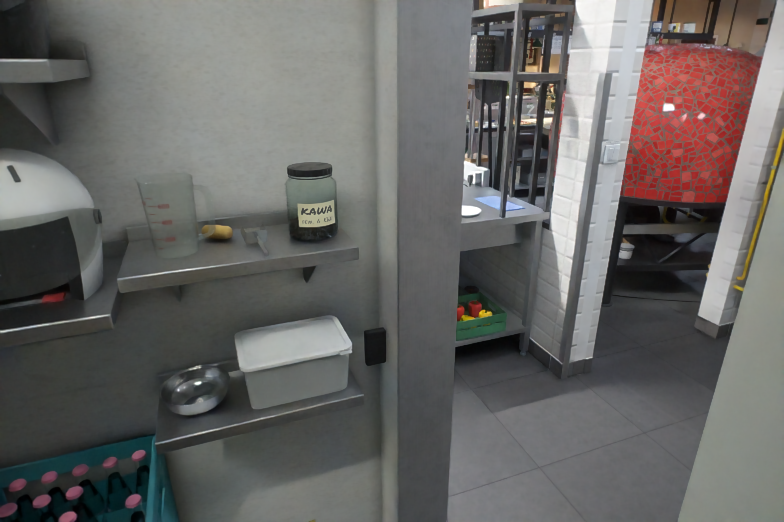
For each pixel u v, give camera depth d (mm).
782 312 326
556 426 2424
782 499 343
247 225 1140
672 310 3538
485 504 2001
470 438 2350
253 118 1076
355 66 1114
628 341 3152
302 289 1259
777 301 328
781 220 319
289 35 1044
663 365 2903
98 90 959
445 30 995
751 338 348
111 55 947
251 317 1236
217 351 1235
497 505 1996
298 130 1119
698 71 2987
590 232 2478
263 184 1133
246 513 1443
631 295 3765
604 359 2964
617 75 2210
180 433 1048
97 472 1233
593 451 2269
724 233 3016
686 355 3000
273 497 1458
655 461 2211
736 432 368
